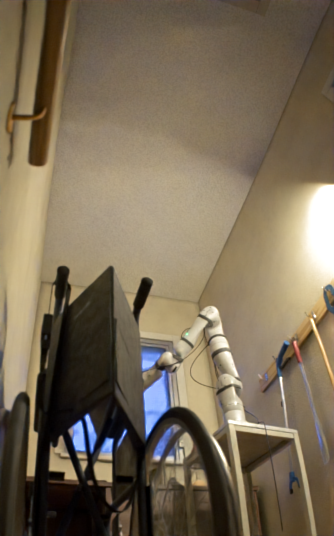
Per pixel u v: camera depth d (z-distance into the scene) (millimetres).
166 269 2966
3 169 621
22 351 1816
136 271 2980
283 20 1512
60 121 2035
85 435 796
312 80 1605
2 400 1132
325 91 1490
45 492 813
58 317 1042
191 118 2022
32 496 1204
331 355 1554
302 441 1696
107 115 2015
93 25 1573
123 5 1493
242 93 1867
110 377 745
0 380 1034
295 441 1511
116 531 1134
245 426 1470
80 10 1509
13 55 463
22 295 1444
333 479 1441
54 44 507
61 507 2032
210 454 651
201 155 2220
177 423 826
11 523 520
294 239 1878
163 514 1807
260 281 2225
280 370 1869
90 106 1966
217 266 2880
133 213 2573
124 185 2401
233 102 1919
